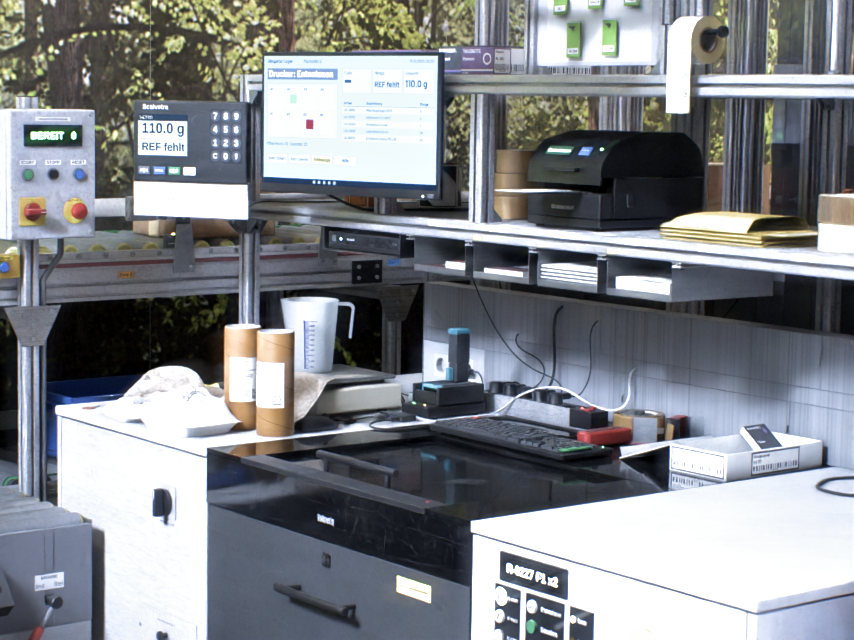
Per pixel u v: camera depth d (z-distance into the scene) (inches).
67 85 214.68
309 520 150.66
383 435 169.09
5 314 189.68
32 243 186.54
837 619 119.59
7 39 209.92
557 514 137.80
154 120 183.86
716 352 167.12
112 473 174.79
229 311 229.99
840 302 167.23
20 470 188.95
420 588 140.35
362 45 237.89
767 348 162.58
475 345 192.30
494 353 190.11
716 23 145.79
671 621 120.68
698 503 142.36
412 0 241.79
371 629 145.31
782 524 135.69
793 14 228.31
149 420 169.66
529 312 185.76
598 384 178.82
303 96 175.92
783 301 179.57
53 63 213.43
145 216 195.20
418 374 206.72
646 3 154.84
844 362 156.29
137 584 172.33
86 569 175.05
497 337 189.77
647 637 122.29
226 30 226.18
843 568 123.07
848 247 138.52
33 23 211.57
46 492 189.94
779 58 230.33
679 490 147.02
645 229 160.98
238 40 227.28
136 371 223.22
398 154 170.04
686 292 150.06
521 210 171.57
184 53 223.13
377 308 242.96
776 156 231.48
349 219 181.37
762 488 148.29
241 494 158.04
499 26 208.74
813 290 176.79
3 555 169.99
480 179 165.66
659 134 159.67
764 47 233.25
